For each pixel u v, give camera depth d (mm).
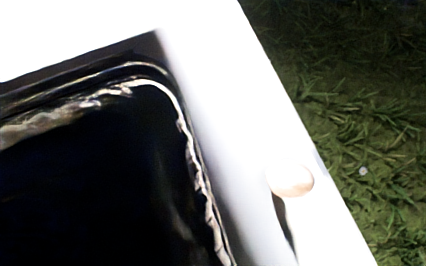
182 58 645
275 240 689
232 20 667
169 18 640
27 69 585
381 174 1680
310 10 1590
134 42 625
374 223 1672
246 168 675
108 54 615
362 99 1654
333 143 1619
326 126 1611
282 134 692
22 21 583
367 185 1662
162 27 637
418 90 1727
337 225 721
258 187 681
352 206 1644
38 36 589
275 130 689
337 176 1625
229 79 666
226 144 666
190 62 649
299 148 701
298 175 667
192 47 650
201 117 654
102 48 613
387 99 1686
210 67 658
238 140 671
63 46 598
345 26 1632
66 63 599
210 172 659
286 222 695
